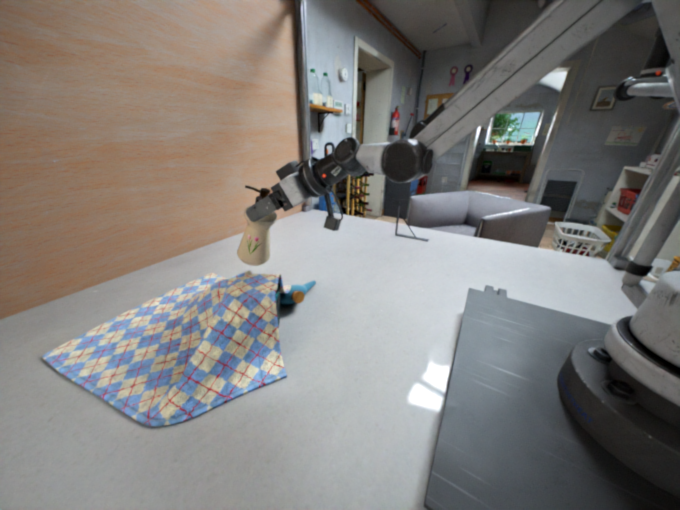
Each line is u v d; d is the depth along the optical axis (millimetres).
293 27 934
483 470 230
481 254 775
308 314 505
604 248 2661
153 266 690
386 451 284
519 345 370
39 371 378
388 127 3445
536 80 247
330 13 2030
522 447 247
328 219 444
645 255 347
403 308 525
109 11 519
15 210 472
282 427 307
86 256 574
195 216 773
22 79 446
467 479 223
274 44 879
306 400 339
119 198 602
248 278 426
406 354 412
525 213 1580
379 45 2782
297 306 529
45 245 515
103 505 241
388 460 276
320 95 1973
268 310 379
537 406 285
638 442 223
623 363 243
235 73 781
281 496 248
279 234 927
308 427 307
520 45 246
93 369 377
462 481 222
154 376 367
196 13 654
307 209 1217
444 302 545
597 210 3263
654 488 218
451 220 2079
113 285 600
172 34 620
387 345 430
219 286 488
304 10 924
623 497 213
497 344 372
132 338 436
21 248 488
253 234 513
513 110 6947
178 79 652
